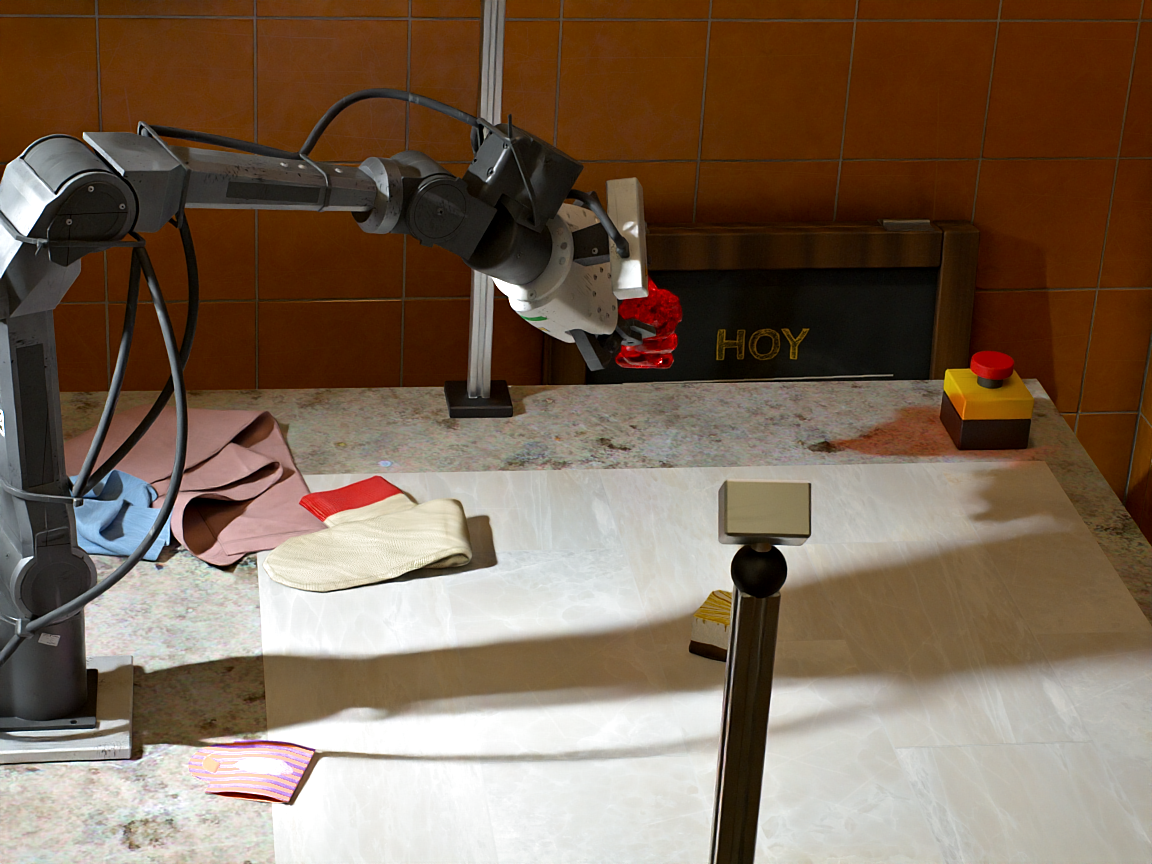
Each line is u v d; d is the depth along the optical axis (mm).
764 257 2672
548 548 2235
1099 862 1871
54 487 1856
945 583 2220
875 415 2509
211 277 2638
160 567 2173
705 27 2601
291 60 2548
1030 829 1903
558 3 2565
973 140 2705
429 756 1942
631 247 1989
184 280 2634
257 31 2529
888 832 1889
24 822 1844
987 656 2117
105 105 2538
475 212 1939
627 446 2420
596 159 2647
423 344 2710
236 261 2634
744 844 1331
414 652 2072
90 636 2070
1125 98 2712
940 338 2736
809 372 2735
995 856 1870
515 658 2072
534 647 2089
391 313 2688
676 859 1844
